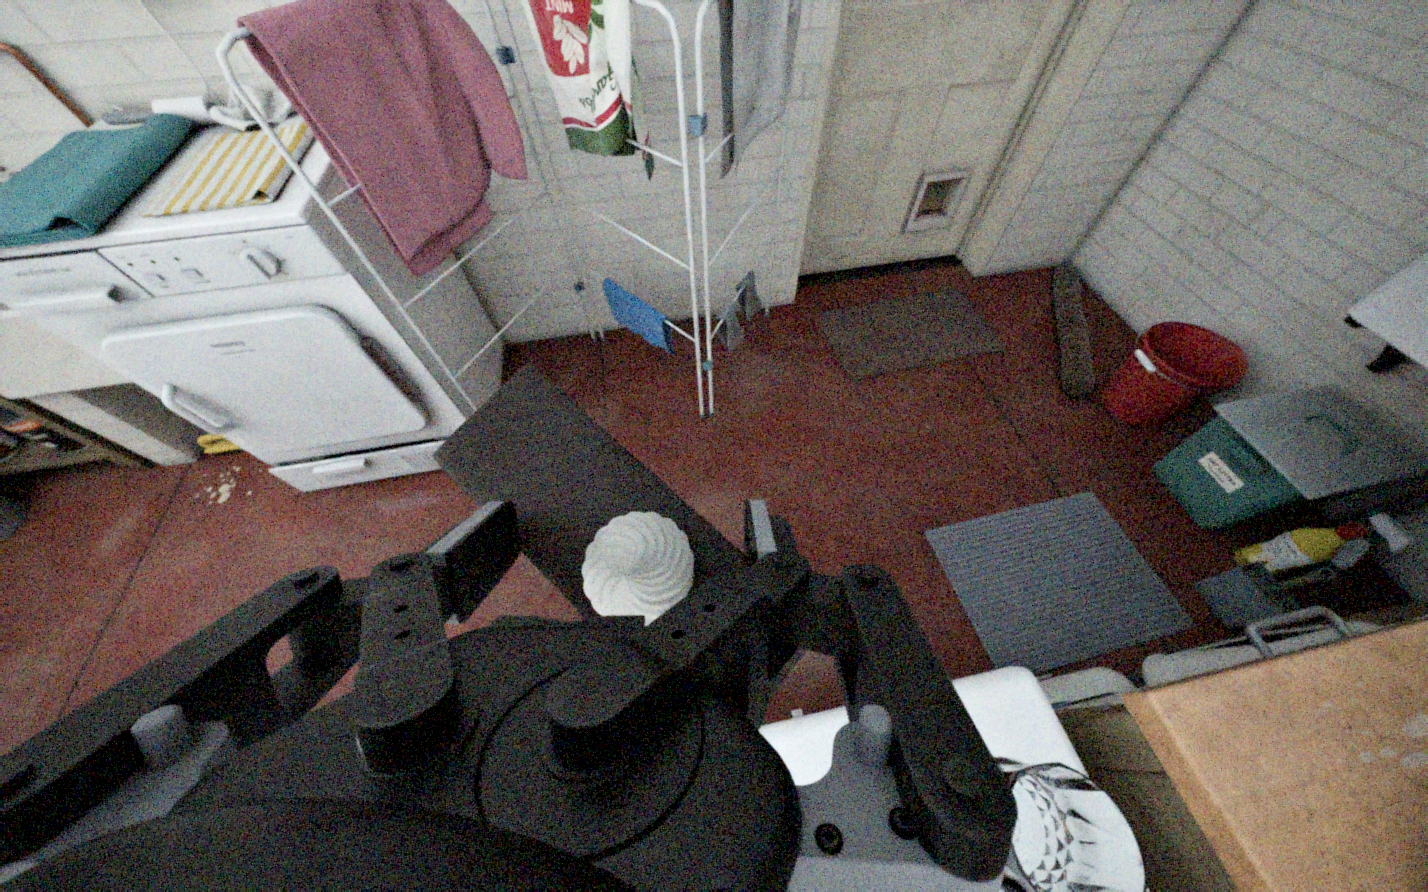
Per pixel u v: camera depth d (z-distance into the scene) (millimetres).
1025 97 1587
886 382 1692
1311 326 1338
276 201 836
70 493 1467
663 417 1613
